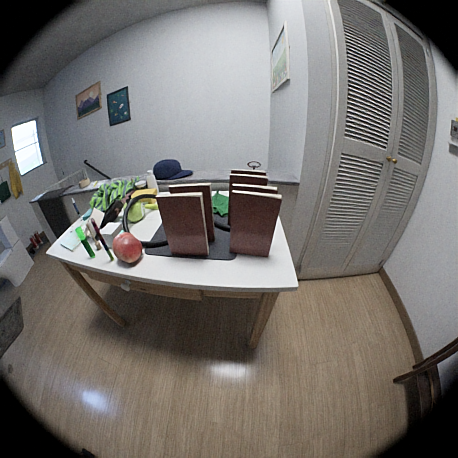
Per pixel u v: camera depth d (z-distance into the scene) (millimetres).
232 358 770
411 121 427
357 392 434
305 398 510
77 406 271
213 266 424
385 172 649
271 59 968
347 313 917
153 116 1506
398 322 711
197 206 360
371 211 804
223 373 692
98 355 652
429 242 590
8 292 671
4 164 685
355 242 953
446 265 402
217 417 465
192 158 1803
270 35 847
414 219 755
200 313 1024
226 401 549
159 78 1236
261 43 971
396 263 937
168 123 1562
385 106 445
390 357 524
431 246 567
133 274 393
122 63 1043
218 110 1473
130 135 1628
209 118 1528
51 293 938
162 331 894
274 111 1241
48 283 1020
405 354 476
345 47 317
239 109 1455
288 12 353
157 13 631
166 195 356
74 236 511
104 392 453
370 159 631
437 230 516
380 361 538
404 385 286
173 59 1105
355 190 753
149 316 975
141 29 773
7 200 881
